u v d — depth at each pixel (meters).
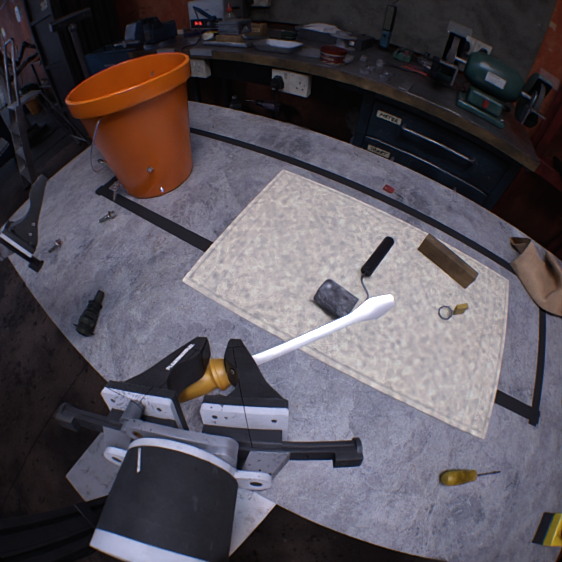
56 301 0.435
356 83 0.688
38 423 0.880
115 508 0.065
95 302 0.415
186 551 0.058
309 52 0.782
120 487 0.074
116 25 1.360
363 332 0.426
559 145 0.792
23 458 0.767
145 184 0.530
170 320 0.431
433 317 0.442
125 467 0.084
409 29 0.833
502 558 0.199
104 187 0.601
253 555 0.705
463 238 0.547
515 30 0.540
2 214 1.588
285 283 0.468
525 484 0.272
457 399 0.366
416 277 0.483
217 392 0.376
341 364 0.400
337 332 0.426
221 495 0.086
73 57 1.258
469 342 0.417
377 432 0.350
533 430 0.324
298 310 0.444
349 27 0.965
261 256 0.495
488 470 0.301
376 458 0.330
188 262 0.489
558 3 0.297
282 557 0.704
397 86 0.643
